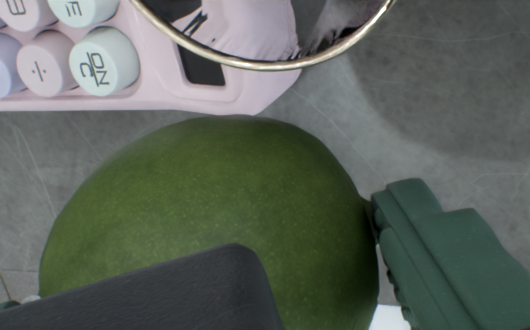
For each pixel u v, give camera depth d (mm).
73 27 252
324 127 257
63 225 174
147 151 174
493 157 237
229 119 181
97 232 166
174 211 163
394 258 151
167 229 161
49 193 326
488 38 223
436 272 141
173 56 246
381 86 243
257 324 74
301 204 169
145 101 261
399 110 244
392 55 237
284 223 166
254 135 177
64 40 266
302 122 260
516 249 246
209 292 80
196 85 247
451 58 230
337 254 170
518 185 237
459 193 247
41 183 326
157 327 77
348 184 182
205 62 242
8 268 358
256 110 239
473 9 221
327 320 168
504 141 233
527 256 246
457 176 245
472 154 239
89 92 260
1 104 291
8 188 336
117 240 163
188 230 161
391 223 162
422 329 132
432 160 246
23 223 341
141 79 261
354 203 179
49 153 316
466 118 235
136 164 172
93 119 299
